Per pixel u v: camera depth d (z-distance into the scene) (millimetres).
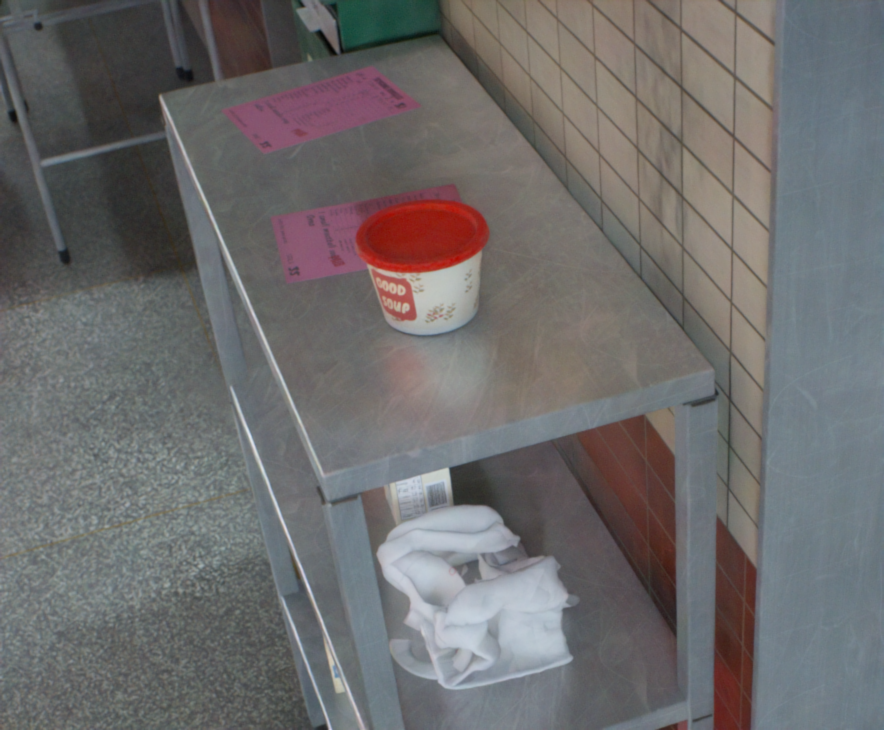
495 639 1605
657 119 1332
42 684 2639
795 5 1046
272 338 1382
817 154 1133
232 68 4090
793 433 1307
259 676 2630
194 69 4464
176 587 2805
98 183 3972
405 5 1883
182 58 4338
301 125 1691
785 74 1079
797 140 1118
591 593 1710
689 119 1266
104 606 2777
